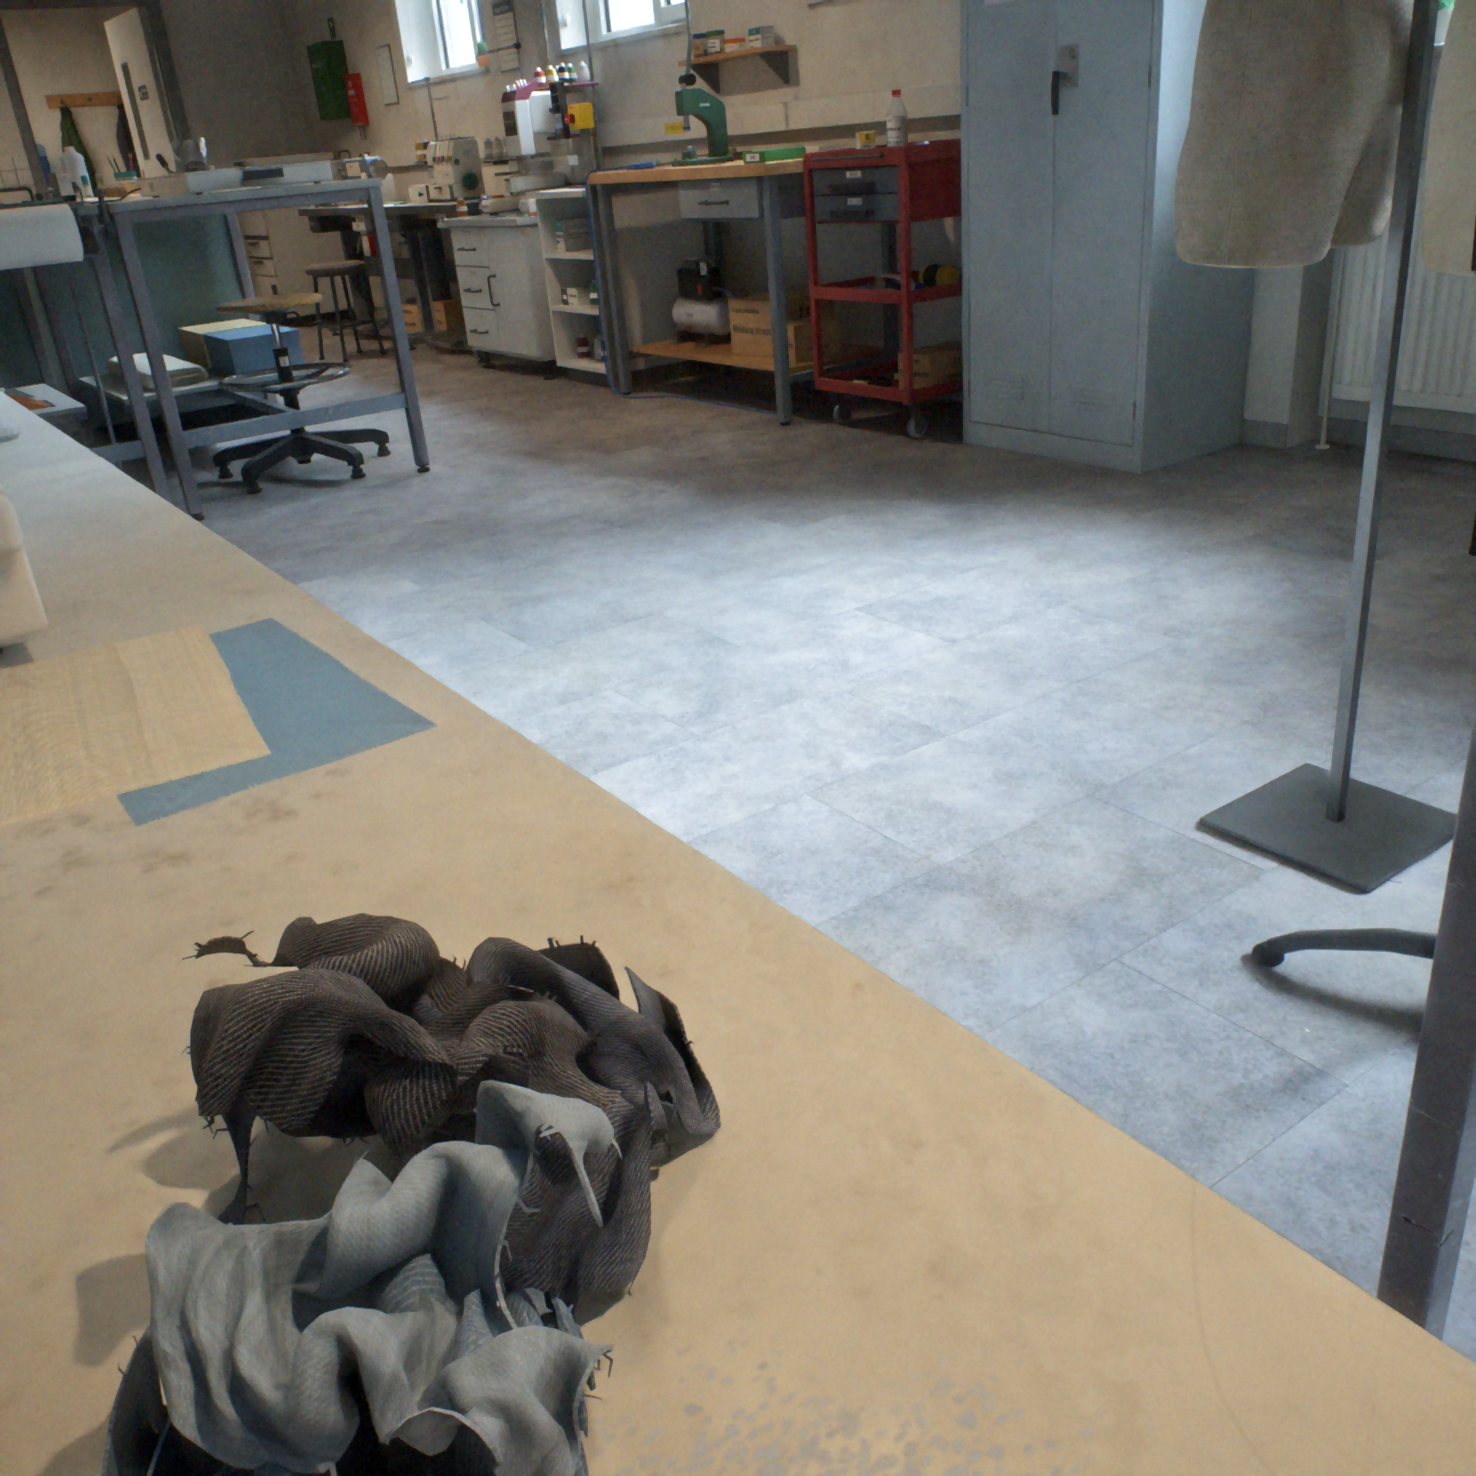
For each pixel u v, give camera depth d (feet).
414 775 1.609
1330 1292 0.811
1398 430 11.882
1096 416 12.187
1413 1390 0.746
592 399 17.915
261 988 0.742
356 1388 0.731
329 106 27.632
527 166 19.504
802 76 16.234
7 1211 0.973
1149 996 4.998
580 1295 0.812
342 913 1.324
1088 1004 4.985
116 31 29.729
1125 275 11.460
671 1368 0.801
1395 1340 0.777
